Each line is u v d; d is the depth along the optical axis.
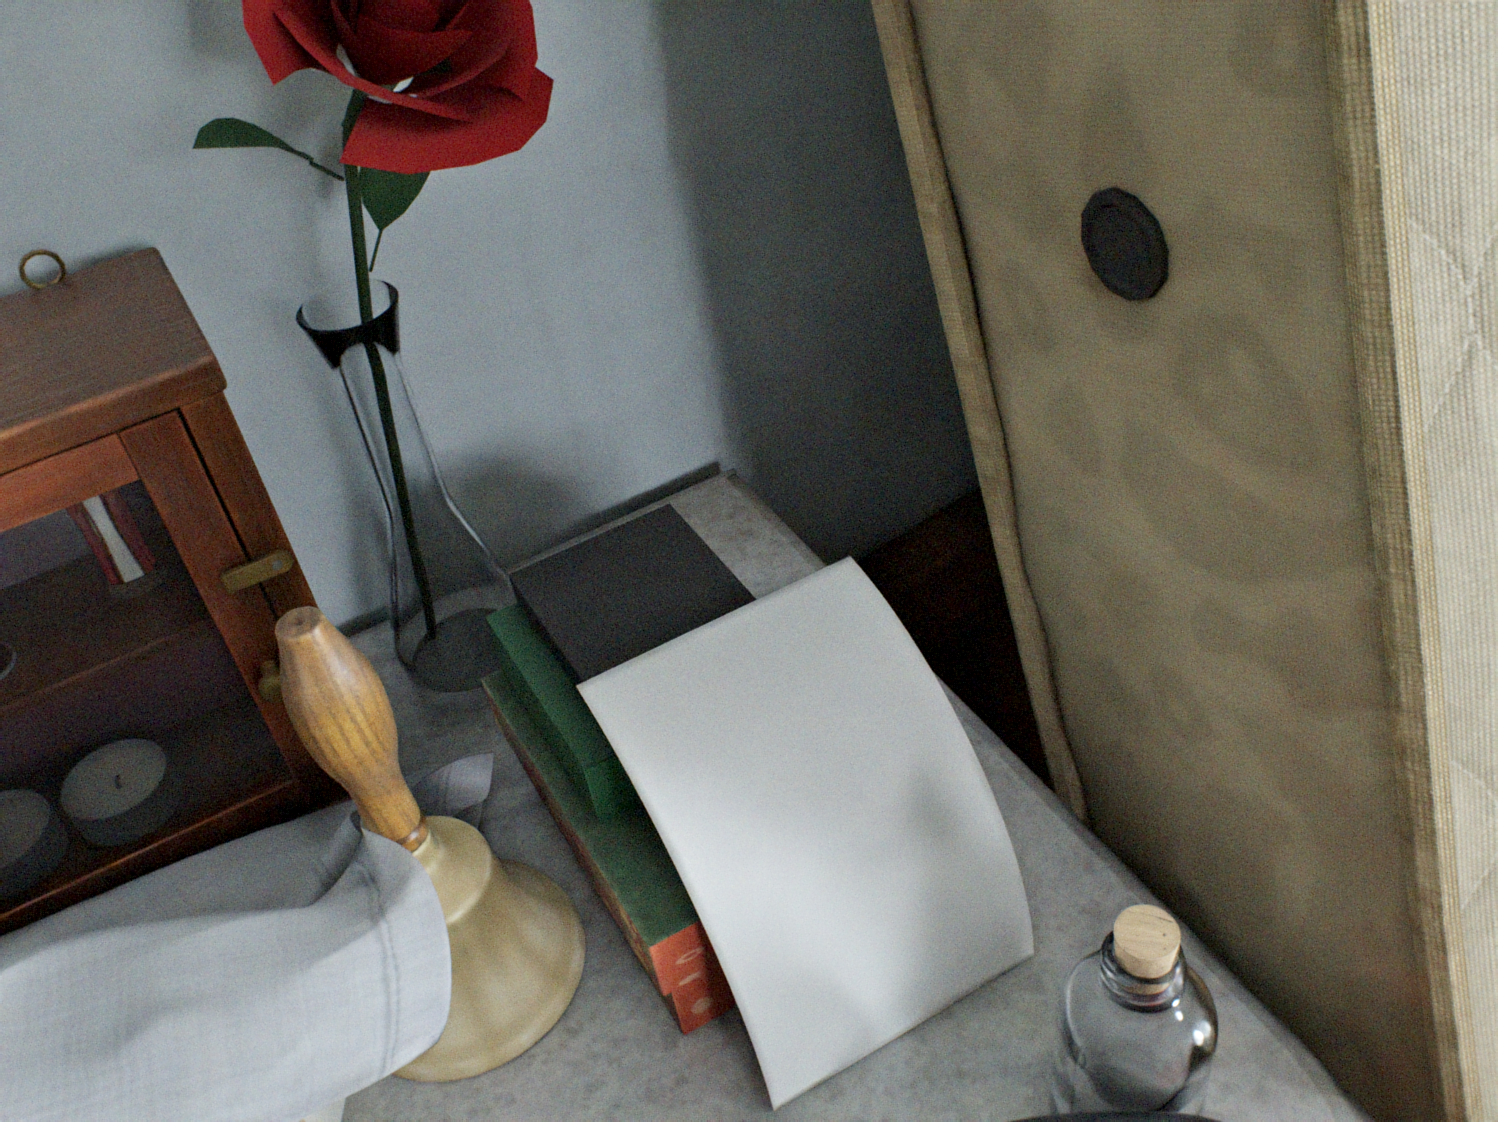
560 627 0.440
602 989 0.454
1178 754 0.426
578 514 0.647
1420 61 0.271
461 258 0.549
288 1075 0.362
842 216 0.629
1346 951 0.400
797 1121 0.413
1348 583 0.337
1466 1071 0.378
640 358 0.617
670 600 0.443
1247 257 0.315
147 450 0.405
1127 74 0.318
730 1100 0.420
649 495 0.662
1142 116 0.320
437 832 0.434
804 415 0.683
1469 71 0.272
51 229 0.470
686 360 0.630
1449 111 0.275
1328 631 0.349
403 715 0.558
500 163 0.536
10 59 0.438
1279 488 0.341
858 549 0.755
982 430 0.440
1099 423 0.389
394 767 0.396
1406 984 0.386
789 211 0.613
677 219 0.588
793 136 0.594
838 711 0.413
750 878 0.396
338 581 0.602
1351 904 0.389
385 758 0.388
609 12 0.525
